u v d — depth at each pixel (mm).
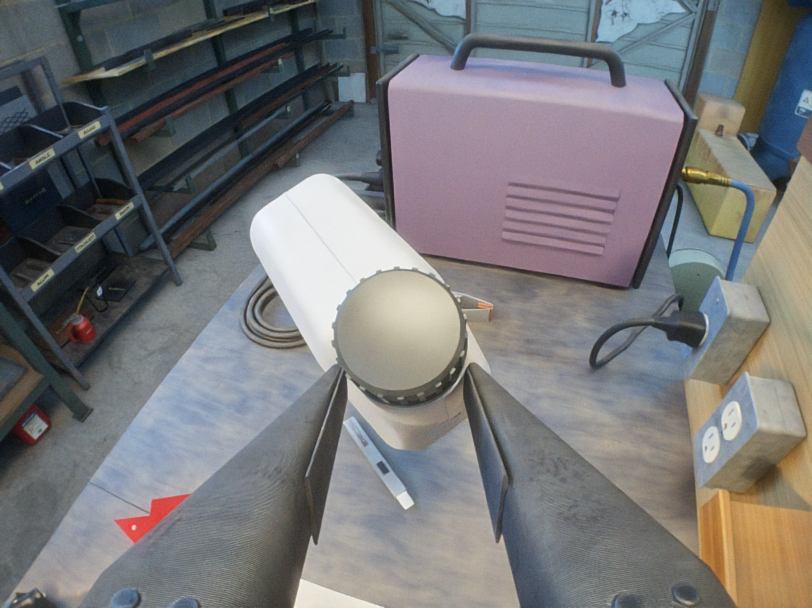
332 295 165
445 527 445
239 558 66
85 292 1700
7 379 1368
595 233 639
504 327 651
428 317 127
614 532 69
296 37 3279
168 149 2489
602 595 57
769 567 222
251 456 95
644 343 614
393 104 598
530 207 641
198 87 2350
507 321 659
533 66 635
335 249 179
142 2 1995
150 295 2147
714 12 2672
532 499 81
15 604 324
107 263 2106
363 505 466
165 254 2048
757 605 207
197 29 2203
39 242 1635
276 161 2957
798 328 313
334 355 160
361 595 397
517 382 577
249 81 3068
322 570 416
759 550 231
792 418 284
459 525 446
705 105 2502
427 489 477
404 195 698
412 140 628
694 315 421
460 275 741
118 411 1630
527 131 568
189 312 2040
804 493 260
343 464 503
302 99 3832
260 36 3044
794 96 2352
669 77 3197
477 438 123
